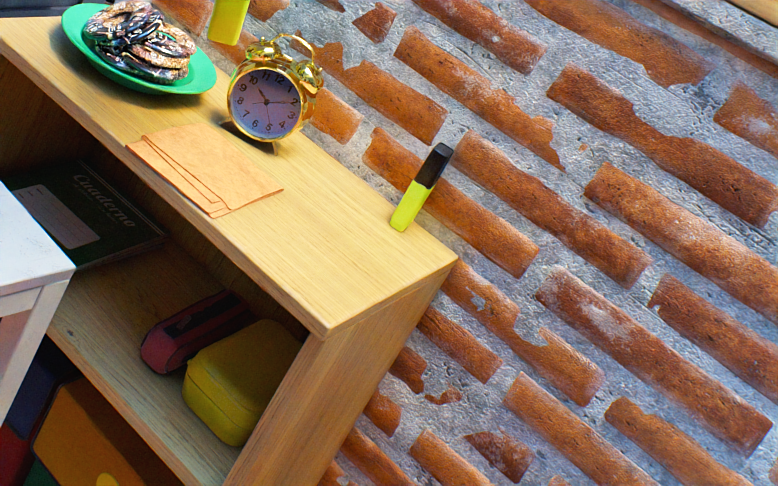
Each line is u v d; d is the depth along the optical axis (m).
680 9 1.161
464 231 1.321
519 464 1.302
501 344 1.305
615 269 1.217
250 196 1.203
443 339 1.349
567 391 1.259
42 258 0.991
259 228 1.162
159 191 1.168
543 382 1.278
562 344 1.260
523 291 1.283
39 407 1.406
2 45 1.303
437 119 1.334
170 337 1.292
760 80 1.121
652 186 1.190
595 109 1.217
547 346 1.271
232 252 1.114
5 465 1.465
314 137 1.444
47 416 1.398
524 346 1.287
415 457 1.383
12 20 1.359
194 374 1.260
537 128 1.260
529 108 1.264
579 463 1.256
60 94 1.250
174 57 1.360
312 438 1.281
